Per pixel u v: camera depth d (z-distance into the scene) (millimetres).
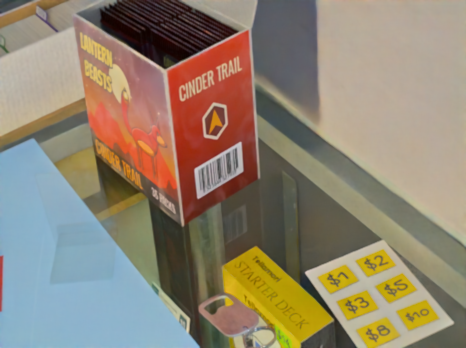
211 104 695
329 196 804
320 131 820
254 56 885
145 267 1418
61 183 780
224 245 1053
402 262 659
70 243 712
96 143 806
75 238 716
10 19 1027
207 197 728
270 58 858
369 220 744
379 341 597
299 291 841
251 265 877
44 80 971
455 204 677
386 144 734
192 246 1203
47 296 663
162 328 626
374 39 703
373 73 718
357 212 757
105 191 1152
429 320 608
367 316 618
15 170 803
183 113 679
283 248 919
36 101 974
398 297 629
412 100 684
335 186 775
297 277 902
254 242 977
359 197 747
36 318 645
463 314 678
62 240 716
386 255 666
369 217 743
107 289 664
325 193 808
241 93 713
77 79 996
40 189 776
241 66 703
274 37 839
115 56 710
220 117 706
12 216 748
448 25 620
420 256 694
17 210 754
